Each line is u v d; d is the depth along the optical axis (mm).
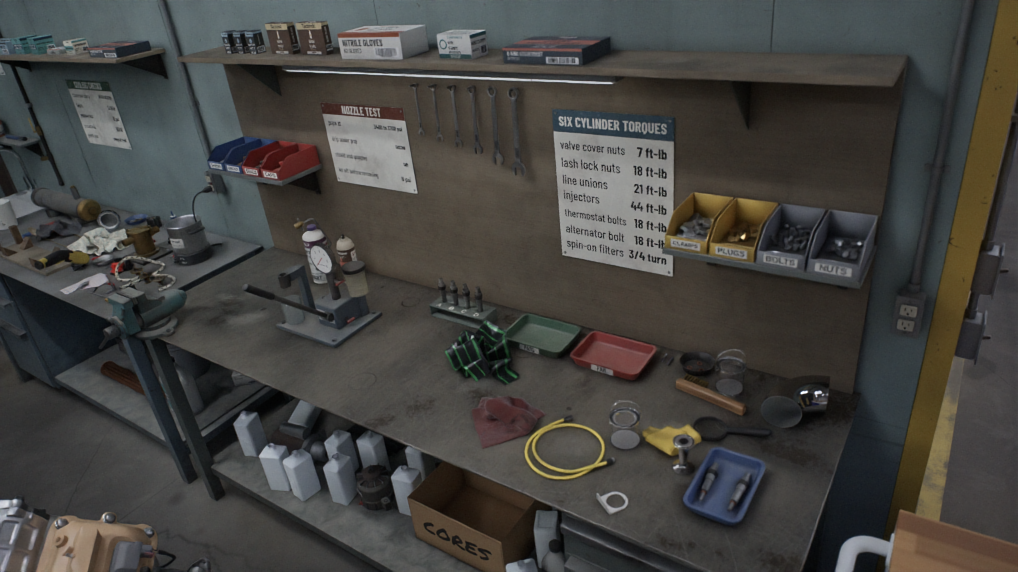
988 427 2896
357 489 2587
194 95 2931
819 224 1576
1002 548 1311
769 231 1617
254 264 2924
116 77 3230
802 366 1847
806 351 1821
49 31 3402
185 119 3052
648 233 1932
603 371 1985
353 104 2372
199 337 2422
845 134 1531
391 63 1953
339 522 2571
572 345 2140
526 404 1854
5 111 4145
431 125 2216
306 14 2341
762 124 1624
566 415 1849
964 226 1495
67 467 3288
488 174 2172
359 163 2488
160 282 2872
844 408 1758
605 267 2074
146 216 3607
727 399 1798
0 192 4743
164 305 2474
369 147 2421
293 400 3292
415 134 2273
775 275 1775
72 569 1779
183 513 2941
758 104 1609
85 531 1848
